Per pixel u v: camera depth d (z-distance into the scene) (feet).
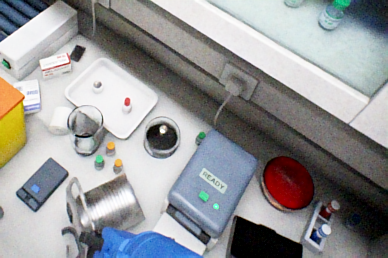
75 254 2.860
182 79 3.881
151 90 3.641
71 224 2.969
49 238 2.898
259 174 3.403
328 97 1.481
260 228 3.018
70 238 2.915
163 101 3.700
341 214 3.305
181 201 2.770
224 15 1.558
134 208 2.814
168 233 2.919
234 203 2.811
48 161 3.150
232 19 1.551
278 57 1.507
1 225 2.909
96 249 1.987
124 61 3.915
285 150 3.575
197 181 2.860
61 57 3.609
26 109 3.410
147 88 3.648
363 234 3.236
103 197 2.795
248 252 2.898
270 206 3.255
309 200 3.126
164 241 1.526
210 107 3.732
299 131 3.169
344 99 1.443
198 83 3.768
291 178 3.344
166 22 3.346
